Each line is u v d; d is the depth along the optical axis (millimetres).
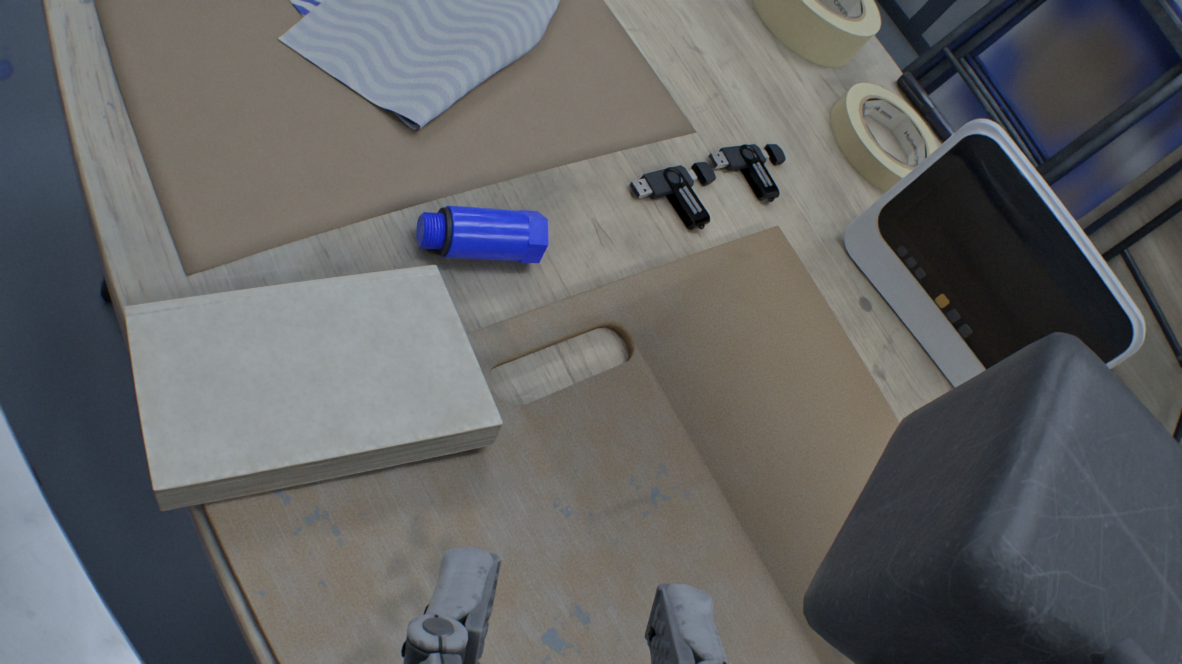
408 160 544
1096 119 2009
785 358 600
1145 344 2027
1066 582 52
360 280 472
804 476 562
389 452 424
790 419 578
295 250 482
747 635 492
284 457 394
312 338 437
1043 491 54
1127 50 1902
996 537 52
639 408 529
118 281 424
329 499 421
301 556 402
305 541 406
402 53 577
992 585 51
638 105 661
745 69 745
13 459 339
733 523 522
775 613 507
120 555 994
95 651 323
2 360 1014
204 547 398
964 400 69
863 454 594
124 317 418
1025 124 2095
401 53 576
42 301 1076
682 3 750
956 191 614
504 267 541
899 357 669
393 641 404
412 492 443
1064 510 54
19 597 315
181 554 1035
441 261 523
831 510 560
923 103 841
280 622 383
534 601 446
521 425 489
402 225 521
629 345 553
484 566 197
